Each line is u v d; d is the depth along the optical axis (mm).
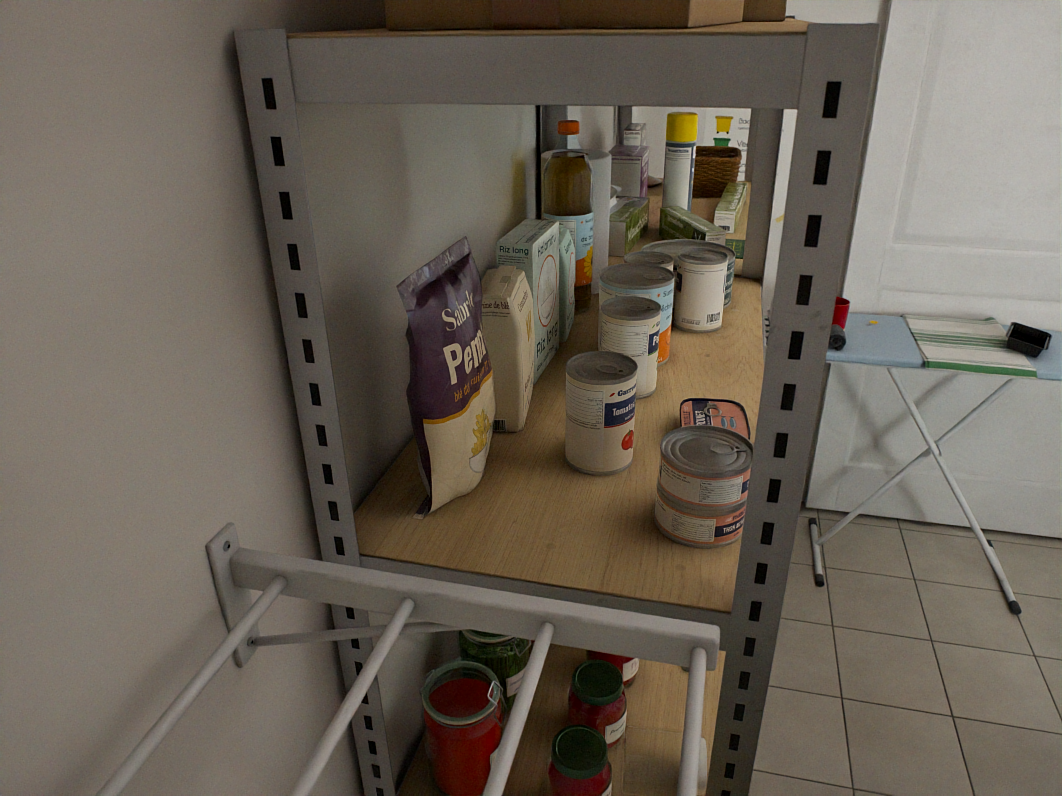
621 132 2173
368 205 736
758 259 1352
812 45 421
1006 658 2333
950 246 2508
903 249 2542
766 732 2112
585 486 776
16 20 358
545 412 920
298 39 493
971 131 2343
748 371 1016
